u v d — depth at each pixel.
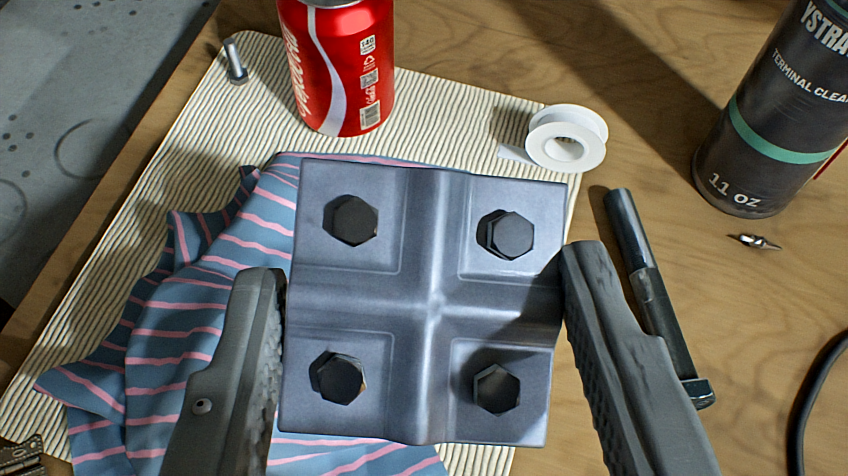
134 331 0.358
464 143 0.454
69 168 0.529
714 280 0.411
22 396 0.367
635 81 0.488
